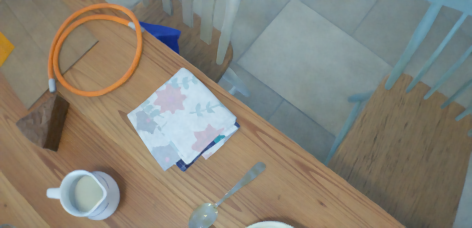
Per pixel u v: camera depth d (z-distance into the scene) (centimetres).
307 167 72.7
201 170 72.6
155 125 73.8
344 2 165.3
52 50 76.9
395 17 163.9
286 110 153.8
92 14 80.3
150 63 77.6
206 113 73.6
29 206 70.7
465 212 143.7
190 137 72.5
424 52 160.0
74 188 66.5
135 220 70.4
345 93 155.5
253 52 159.5
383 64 158.5
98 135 74.1
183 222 70.4
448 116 106.9
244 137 74.1
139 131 74.0
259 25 162.4
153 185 71.9
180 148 72.1
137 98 75.9
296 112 153.7
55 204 70.9
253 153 73.4
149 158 73.1
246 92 146.9
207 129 72.8
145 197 71.4
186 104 74.0
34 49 78.1
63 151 73.3
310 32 161.7
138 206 71.0
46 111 68.3
